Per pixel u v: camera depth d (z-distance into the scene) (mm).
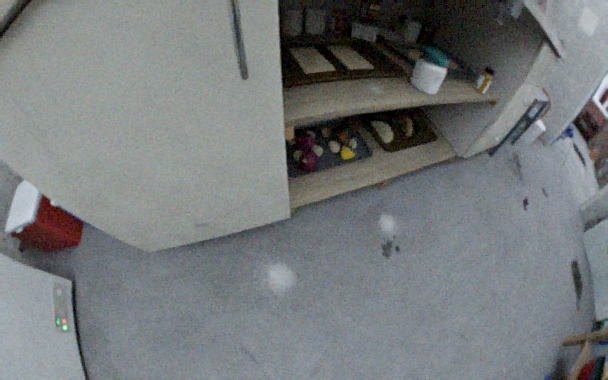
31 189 414
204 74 205
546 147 1187
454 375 408
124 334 482
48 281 357
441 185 897
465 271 660
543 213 773
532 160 1047
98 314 495
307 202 718
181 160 306
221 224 560
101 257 648
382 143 872
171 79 192
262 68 226
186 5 131
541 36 228
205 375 458
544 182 921
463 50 609
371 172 789
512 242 701
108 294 562
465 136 779
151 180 315
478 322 521
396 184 898
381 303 626
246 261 712
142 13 115
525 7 137
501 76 482
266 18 173
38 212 402
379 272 691
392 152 848
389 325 578
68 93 126
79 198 260
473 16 468
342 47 546
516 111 596
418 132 882
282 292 656
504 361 361
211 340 541
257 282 672
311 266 708
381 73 447
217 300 626
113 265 640
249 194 468
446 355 472
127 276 626
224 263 703
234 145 323
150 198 354
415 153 850
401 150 856
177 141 271
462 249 716
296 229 785
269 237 765
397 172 792
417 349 511
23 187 414
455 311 572
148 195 344
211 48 182
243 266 701
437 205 838
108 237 707
